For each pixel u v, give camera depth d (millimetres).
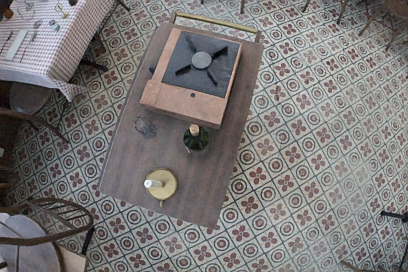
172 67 901
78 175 1683
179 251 1589
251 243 1593
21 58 1037
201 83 889
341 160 1683
